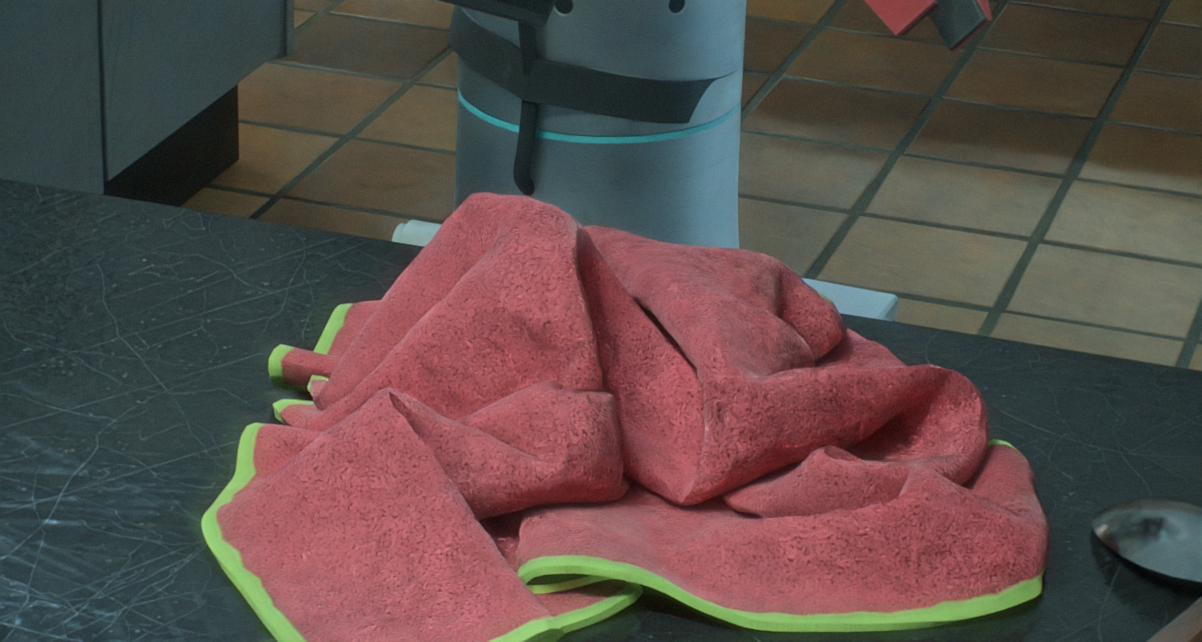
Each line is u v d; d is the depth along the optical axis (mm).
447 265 875
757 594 803
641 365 868
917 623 795
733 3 1337
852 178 3612
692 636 790
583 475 821
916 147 3709
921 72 3953
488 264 850
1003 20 4147
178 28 3224
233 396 908
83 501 846
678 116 1330
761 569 808
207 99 3321
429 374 855
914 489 804
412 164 3610
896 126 3774
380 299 974
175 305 966
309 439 851
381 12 4100
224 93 3362
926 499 803
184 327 951
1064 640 794
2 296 968
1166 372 943
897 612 797
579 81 1314
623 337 873
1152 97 3893
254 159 3610
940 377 856
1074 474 879
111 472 862
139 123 3171
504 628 772
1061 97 3881
